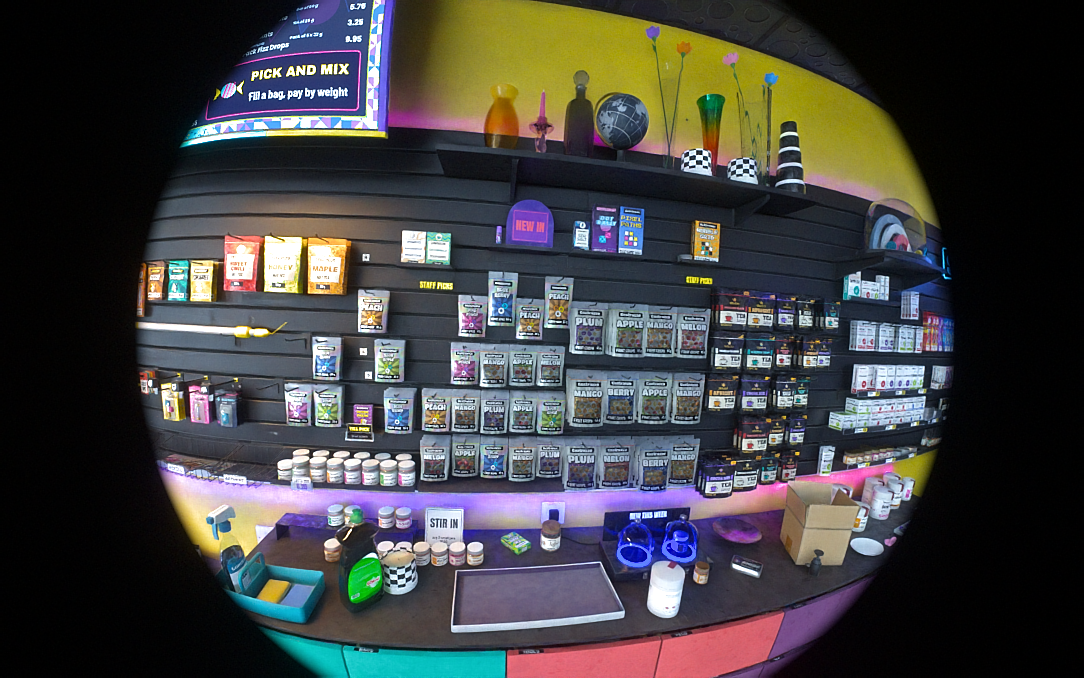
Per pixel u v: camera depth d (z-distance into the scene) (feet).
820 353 4.272
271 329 3.557
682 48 3.691
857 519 3.856
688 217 4.111
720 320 3.949
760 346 4.103
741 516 4.450
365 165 3.598
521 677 2.519
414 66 3.660
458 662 2.442
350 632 2.383
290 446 3.651
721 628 2.755
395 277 3.707
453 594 2.965
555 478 3.930
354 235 3.625
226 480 3.030
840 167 4.467
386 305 3.544
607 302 4.086
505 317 3.581
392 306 3.719
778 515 4.435
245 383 3.538
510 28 3.775
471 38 3.724
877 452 4.370
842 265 4.325
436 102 3.720
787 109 4.306
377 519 3.708
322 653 2.292
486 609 2.805
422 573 3.200
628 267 4.030
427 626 2.571
